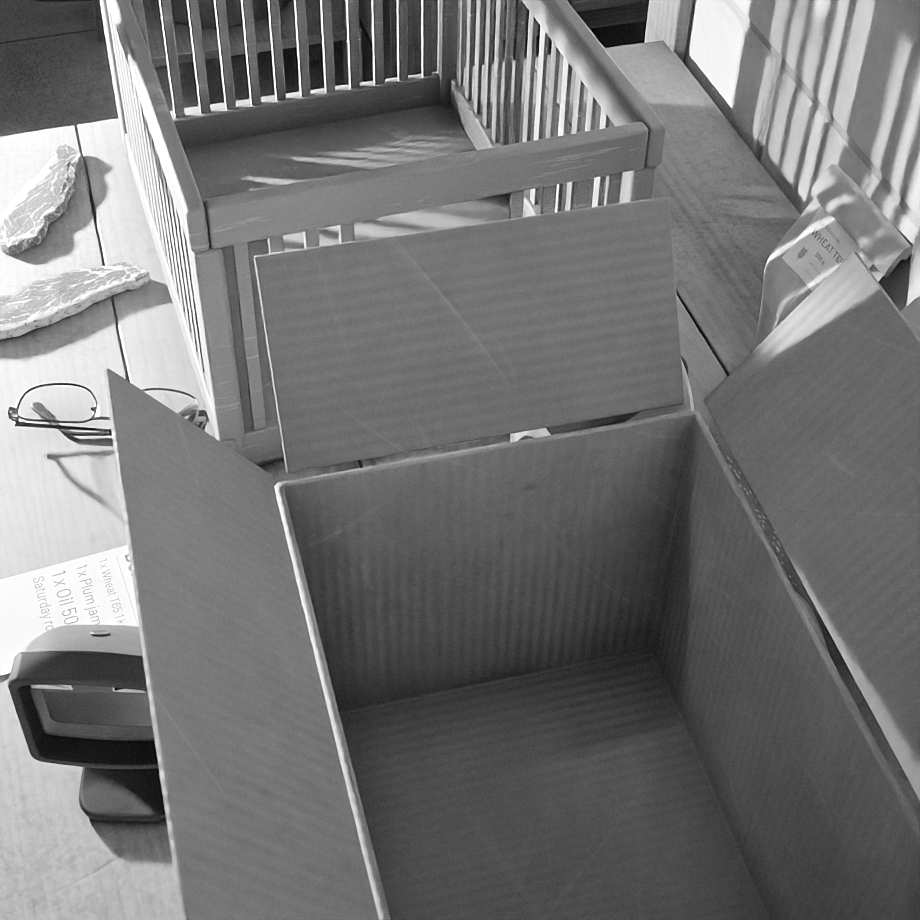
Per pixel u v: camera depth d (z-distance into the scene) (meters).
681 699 0.859
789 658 0.689
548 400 0.742
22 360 1.076
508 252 0.718
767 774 0.743
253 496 0.682
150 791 0.819
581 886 0.787
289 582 0.660
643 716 0.864
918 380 0.656
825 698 0.656
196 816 0.498
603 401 0.748
